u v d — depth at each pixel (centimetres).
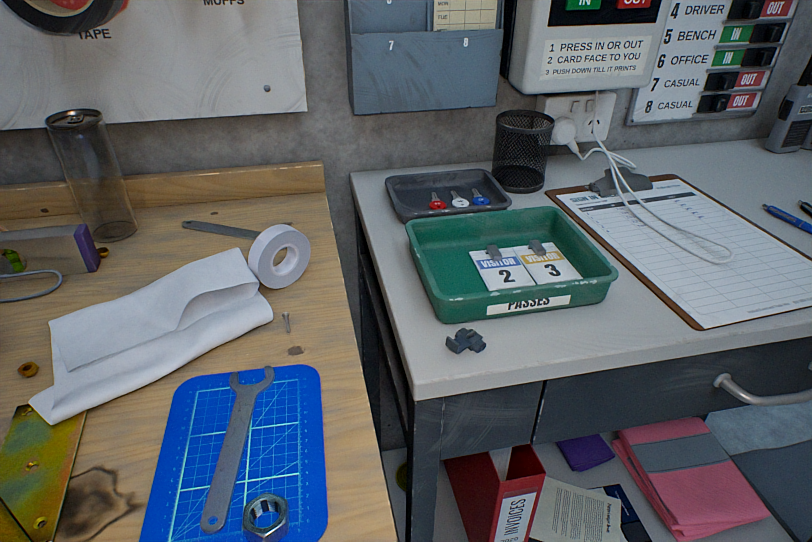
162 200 77.1
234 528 38.1
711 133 94.1
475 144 85.5
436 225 63.7
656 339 52.3
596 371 54.2
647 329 53.5
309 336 55.1
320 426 45.5
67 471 41.7
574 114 81.5
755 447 150.8
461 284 58.8
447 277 59.8
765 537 107.5
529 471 89.3
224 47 66.4
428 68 70.9
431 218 63.5
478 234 65.7
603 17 66.2
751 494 110.3
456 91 73.5
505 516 87.9
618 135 90.3
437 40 69.1
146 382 48.7
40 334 55.0
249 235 70.6
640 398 58.6
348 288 96.3
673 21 79.8
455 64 71.3
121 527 38.4
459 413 53.6
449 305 51.8
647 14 67.2
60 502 39.5
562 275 59.8
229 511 39.2
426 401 51.3
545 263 61.7
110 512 39.3
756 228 69.4
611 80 71.4
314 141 79.5
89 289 61.3
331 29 71.3
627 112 88.1
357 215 83.5
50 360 52.0
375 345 100.0
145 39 64.1
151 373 49.1
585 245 59.6
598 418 59.1
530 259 62.3
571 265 61.5
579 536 107.1
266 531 36.3
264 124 76.5
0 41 61.1
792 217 70.8
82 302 59.3
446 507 112.1
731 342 54.0
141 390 49.0
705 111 89.6
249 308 55.7
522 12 67.2
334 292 61.3
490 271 60.3
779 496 137.4
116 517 39.0
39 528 37.9
